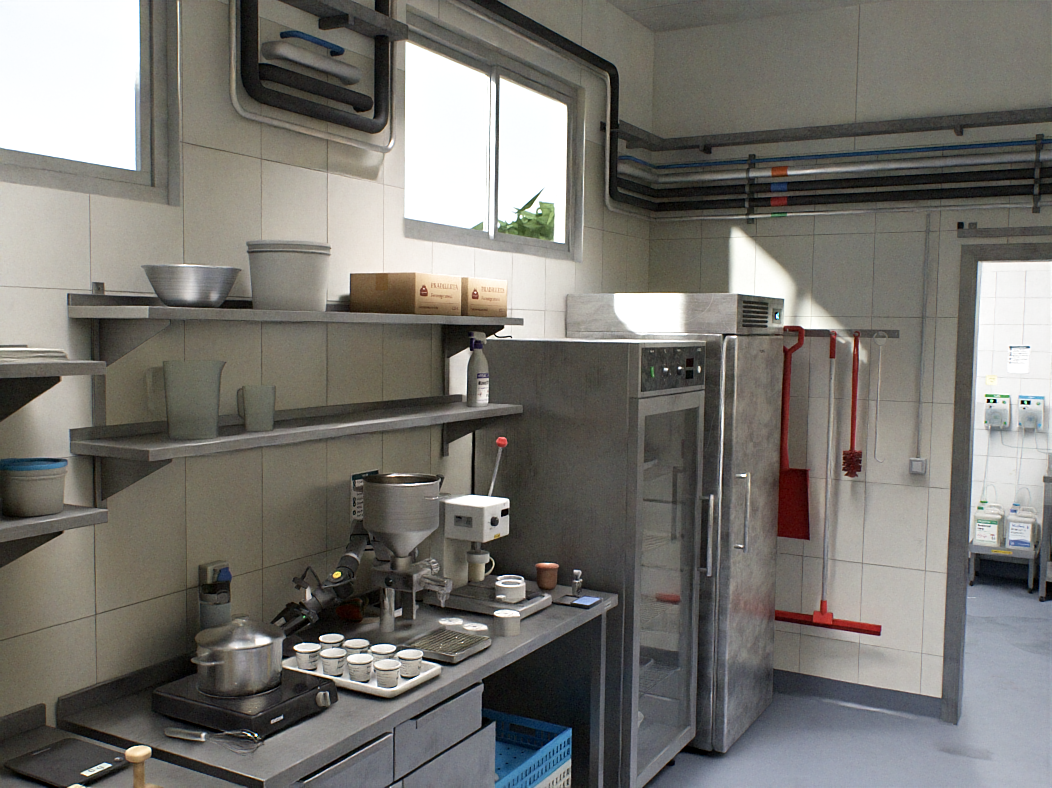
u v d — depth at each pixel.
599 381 3.750
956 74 4.727
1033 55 4.570
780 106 5.127
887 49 4.867
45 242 2.392
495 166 4.202
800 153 5.091
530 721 3.734
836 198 4.945
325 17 3.153
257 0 2.842
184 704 2.429
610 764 3.811
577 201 4.816
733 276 5.290
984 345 7.849
